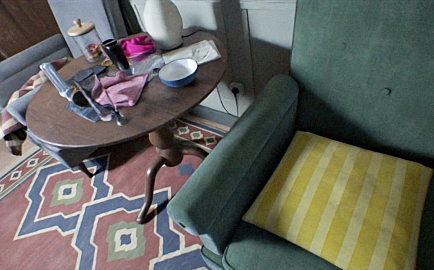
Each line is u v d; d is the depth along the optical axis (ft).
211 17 3.895
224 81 4.758
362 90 2.575
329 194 2.067
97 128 2.468
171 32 3.233
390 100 2.480
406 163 2.253
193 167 4.989
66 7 4.955
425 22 2.004
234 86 4.553
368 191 2.029
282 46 3.548
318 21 2.454
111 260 3.949
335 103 2.812
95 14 4.537
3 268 4.185
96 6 4.424
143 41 3.777
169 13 3.101
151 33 3.263
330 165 2.260
